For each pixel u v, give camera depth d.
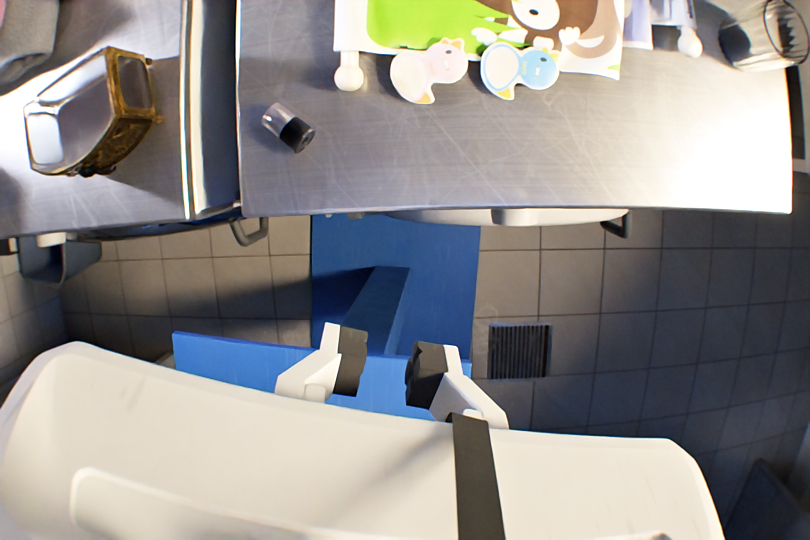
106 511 0.075
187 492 0.085
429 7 0.395
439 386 0.158
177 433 0.096
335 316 1.496
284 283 1.502
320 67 0.425
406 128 0.431
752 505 1.424
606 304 1.427
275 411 0.111
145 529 0.075
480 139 0.428
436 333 1.480
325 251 1.453
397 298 1.132
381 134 0.434
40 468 0.072
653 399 1.484
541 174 0.429
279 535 0.085
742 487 1.544
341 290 1.476
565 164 0.425
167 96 0.441
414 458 0.110
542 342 1.471
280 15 0.415
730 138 0.400
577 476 0.115
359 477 0.101
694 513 0.106
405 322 1.480
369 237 1.433
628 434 1.521
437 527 0.094
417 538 0.091
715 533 0.100
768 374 1.425
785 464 1.506
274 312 1.526
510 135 0.424
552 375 1.495
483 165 0.433
